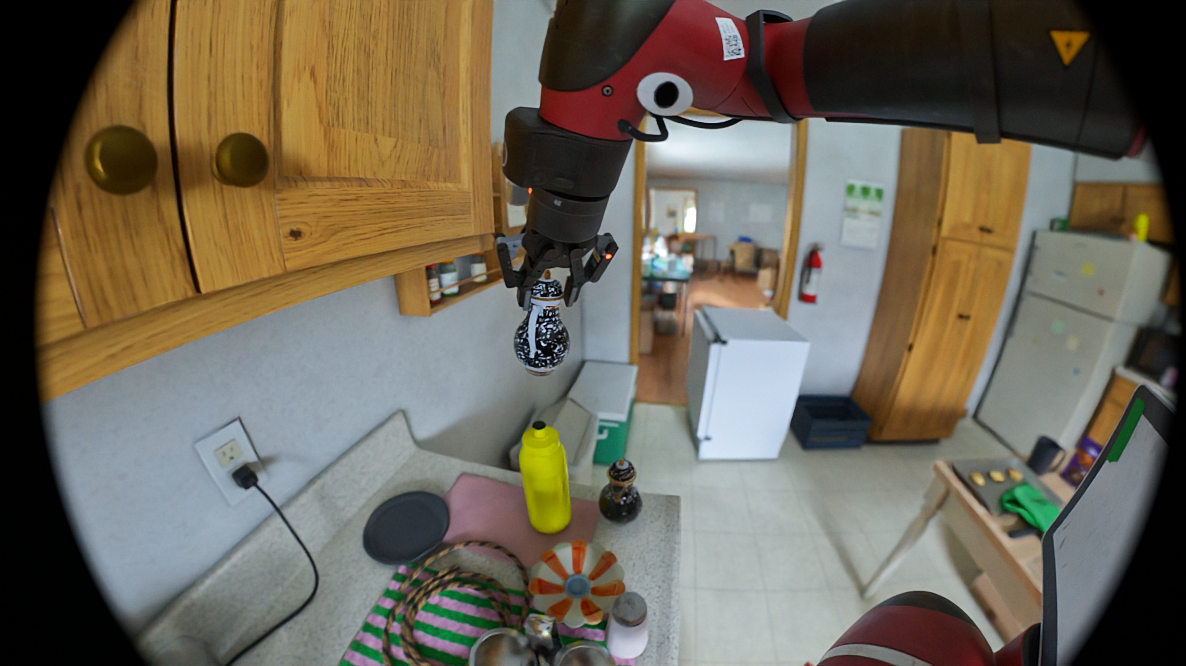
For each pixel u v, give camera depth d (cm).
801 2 96.7
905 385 162.3
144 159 6.5
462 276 89.3
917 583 94.4
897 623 14.5
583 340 239.9
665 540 49.1
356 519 47.3
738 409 174.1
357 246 22.5
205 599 20.6
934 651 11.1
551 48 18.2
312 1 13.3
